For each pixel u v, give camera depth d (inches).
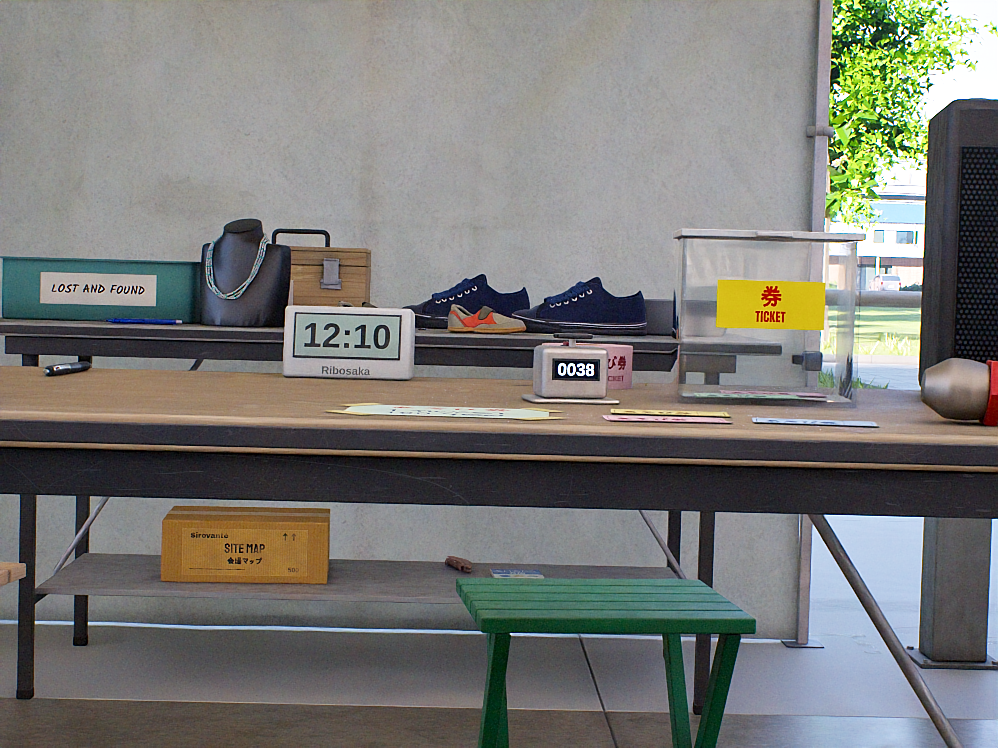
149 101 164.23
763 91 164.87
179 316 141.85
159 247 164.89
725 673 83.71
